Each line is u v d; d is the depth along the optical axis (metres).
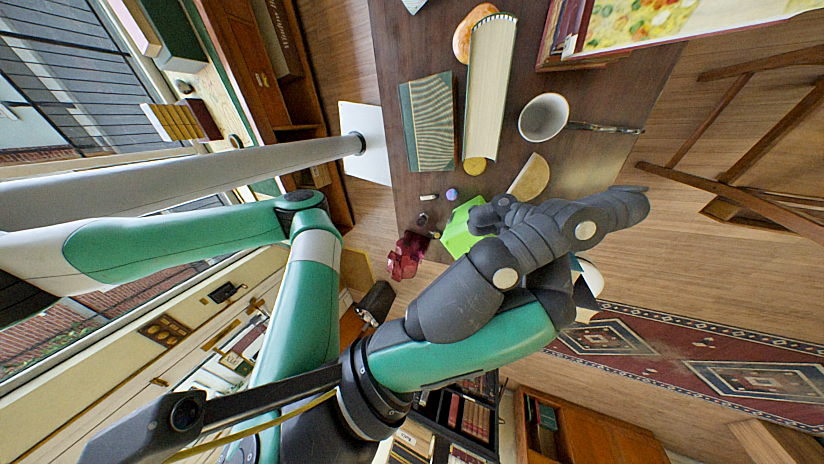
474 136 0.238
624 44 0.170
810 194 0.433
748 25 0.150
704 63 0.621
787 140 0.406
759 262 0.847
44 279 0.198
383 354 0.102
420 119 0.424
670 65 0.270
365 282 2.556
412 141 0.461
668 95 0.697
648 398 1.687
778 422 1.270
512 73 0.353
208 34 0.718
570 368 1.894
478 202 0.470
